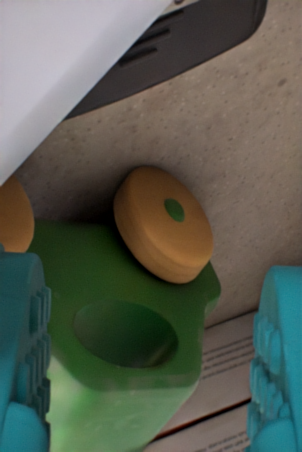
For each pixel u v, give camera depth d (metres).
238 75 0.349
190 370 0.334
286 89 0.367
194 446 0.434
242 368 0.457
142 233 0.340
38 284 0.102
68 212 0.358
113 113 0.332
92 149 0.340
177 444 0.433
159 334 0.343
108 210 0.368
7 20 0.054
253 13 0.267
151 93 0.334
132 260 0.346
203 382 0.449
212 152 0.373
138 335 0.345
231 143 0.374
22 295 0.094
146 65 0.262
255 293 0.463
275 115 0.375
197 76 0.339
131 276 0.342
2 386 0.084
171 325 0.340
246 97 0.359
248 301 0.465
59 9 0.055
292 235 0.442
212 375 0.452
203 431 0.438
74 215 0.361
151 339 0.345
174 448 0.432
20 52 0.056
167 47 0.261
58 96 0.060
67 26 0.056
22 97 0.058
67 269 0.325
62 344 0.306
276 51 0.349
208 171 0.380
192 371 0.334
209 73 0.341
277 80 0.360
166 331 0.342
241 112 0.364
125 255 0.346
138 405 0.321
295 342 0.090
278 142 0.388
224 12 0.262
